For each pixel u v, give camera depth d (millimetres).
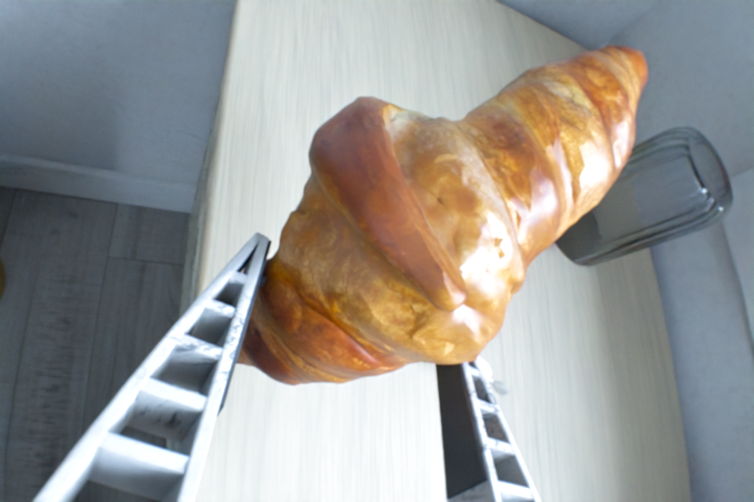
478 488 97
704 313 314
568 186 101
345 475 180
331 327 104
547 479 227
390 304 93
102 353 681
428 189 89
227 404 169
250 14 236
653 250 361
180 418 75
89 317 689
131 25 399
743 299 275
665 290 347
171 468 63
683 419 314
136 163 660
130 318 718
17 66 435
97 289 708
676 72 354
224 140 205
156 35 414
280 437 174
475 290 91
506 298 101
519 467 104
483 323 98
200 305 89
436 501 195
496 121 100
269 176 210
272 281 112
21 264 663
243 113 214
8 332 625
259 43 233
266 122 219
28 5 358
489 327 101
